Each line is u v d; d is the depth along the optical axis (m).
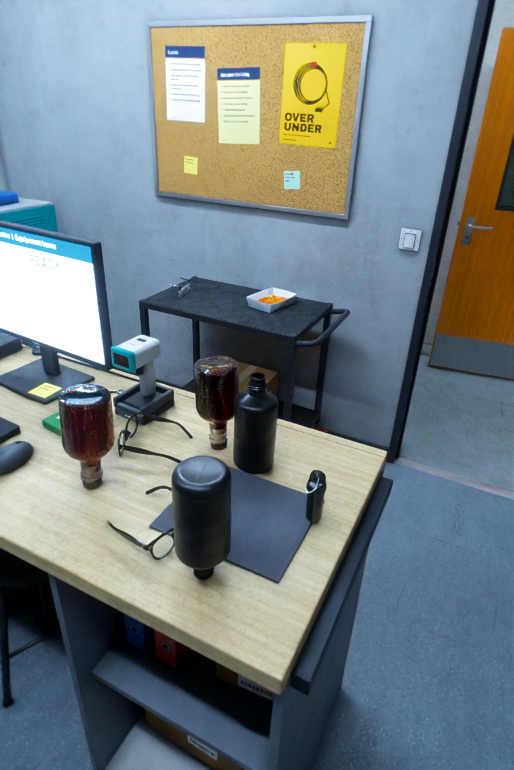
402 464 2.628
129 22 2.302
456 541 2.168
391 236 2.171
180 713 1.036
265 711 1.046
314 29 1.965
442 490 2.461
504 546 2.154
